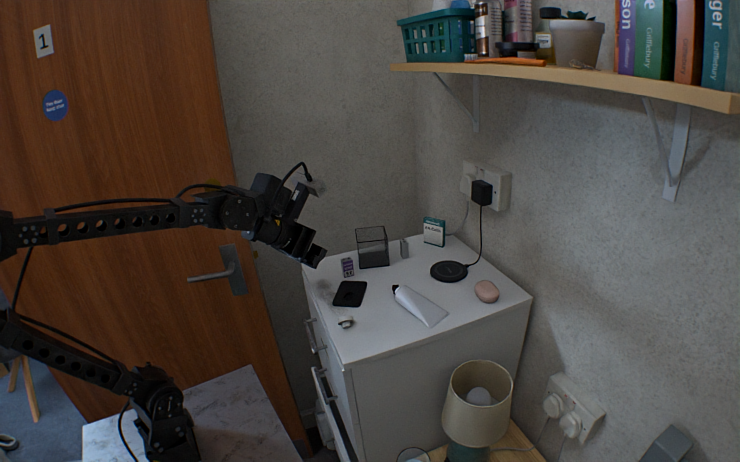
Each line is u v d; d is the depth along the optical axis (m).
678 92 0.260
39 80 0.634
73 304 0.869
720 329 0.372
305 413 1.495
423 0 0.928
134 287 0.903
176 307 0.959
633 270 0.518
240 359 1.084
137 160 0.783
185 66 0.732
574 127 0.581
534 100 0.657
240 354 1.076
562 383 0.692
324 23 0.958
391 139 1.168
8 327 0.327
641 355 0.516
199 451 0.595
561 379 0.702
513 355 0.828
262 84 0.967
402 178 1.235
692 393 0.417
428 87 1.033
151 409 0.509
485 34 0.559
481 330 0.741
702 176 0.377
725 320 0.364
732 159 0.330
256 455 0.594
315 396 1.487
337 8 0.952
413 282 0.857
